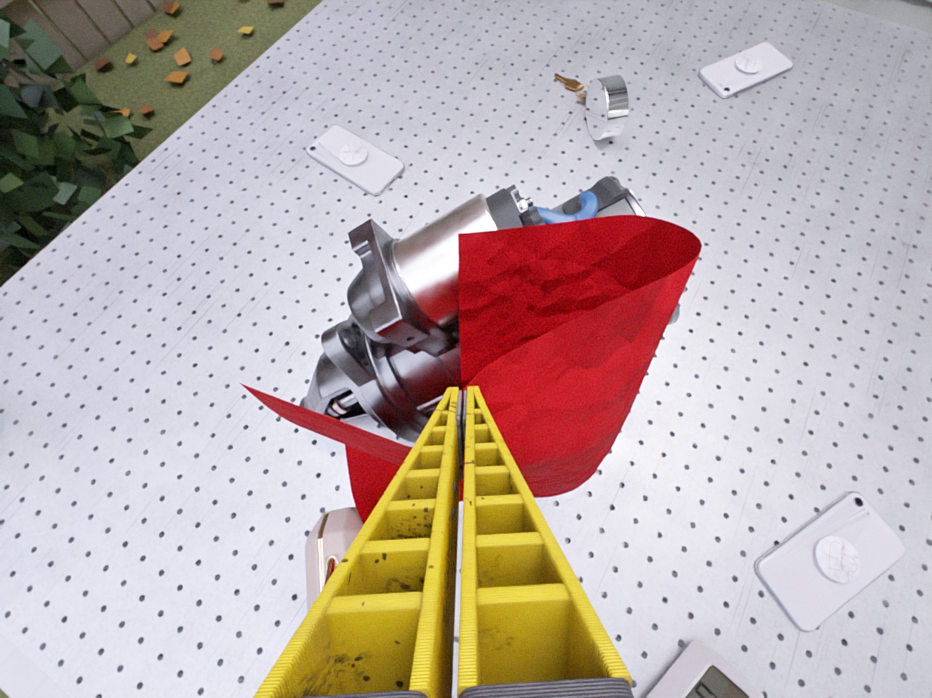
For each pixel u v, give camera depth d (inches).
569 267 9.65
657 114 23.30
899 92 23.60
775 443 16.72
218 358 18.45
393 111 23.73
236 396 17.80
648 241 9.31
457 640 14.70
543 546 2.63
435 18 26.64
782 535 15.51
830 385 17.54
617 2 26.91
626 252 9.62
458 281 9.31
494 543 2.63
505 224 8.98
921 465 16.32
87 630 14.78
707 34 25.65
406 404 12.96
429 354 11.51
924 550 15.25
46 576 15.43
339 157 21.86
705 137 22.63
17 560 15.64
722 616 14.61
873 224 20.41
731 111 23.29
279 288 19.68
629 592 14.92
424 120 23.44
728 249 20.04
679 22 26.10
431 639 1.98
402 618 2.21
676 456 16.60
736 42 25.34
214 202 21.60
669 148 22.39
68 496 16.44
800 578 14.73
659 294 7.79
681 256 8.98
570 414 8.29
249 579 15.28
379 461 12.80
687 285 19.37
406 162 22.35
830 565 14.65
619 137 22.73
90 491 16.50
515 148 22.58
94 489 16.52
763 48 24.67
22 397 17.95
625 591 14.94
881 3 33.08
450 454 3.75
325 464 16.72
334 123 23.48
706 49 25.16
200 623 14.80
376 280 9.60
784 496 15.99
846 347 18.14
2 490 16.57
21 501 16.48
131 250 20.60
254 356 18.46
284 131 23.32
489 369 6.16
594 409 8.86
